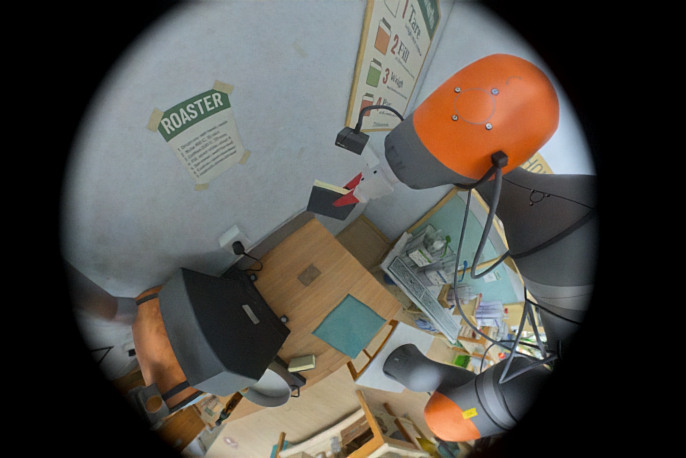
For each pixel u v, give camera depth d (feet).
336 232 4.515
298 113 0.674
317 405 1.413
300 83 0.449
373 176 0.535
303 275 1.656
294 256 1.879
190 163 0.360
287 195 1.381
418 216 3.232
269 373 0.776
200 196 0.558
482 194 0.318
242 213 1.034
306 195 1.659
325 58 0.322
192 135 0.268
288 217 1.722
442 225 2.556
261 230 1.454
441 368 0.425
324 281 1.748
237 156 0.619
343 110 0.880
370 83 0.648
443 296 2.475
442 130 0.187
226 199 0.786
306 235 2.062
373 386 0.804
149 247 0.267
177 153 0.252
